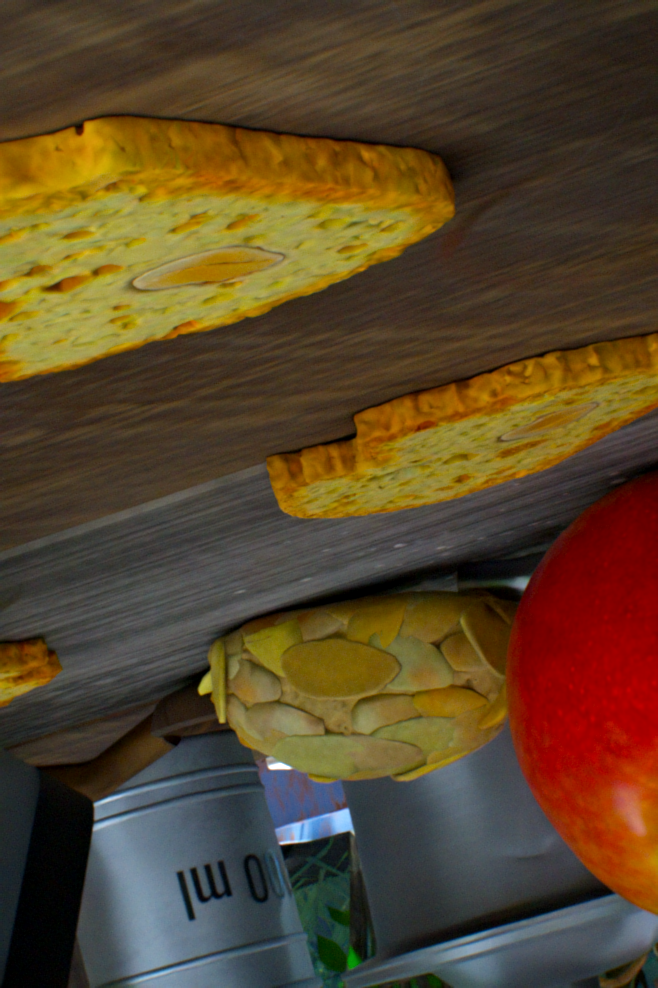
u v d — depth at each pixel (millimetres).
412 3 219
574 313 341
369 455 370
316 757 504
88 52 211
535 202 287
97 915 657
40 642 467
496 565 514
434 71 237
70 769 577
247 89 229
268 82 229
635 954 624
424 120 250
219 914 651
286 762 508
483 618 497
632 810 438
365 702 497
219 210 242
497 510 469
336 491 386
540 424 378
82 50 210
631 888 451
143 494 377
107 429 334
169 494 382
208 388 328
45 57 209
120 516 389
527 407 364
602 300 338
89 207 232
